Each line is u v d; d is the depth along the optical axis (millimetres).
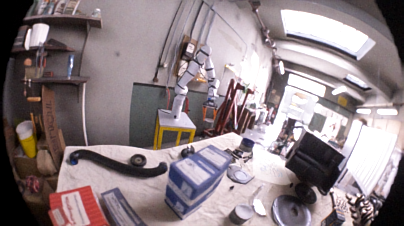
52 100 433
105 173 322
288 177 611
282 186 518
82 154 300
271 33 3033
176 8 1168
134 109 1354
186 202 248
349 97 2897
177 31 1359
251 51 3104
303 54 2689
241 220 271
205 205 363
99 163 348
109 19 687
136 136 1494
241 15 2166
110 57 901
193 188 228
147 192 343
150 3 907
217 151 407
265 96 6326
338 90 2155
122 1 668
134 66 1159
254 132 4023
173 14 1190
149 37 1135
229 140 1044
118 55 962
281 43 3089
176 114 1067
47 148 301
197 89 2087
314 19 1502
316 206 296
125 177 362
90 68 767
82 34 537
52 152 316
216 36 1908
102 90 960
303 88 5135
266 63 4597
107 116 1091
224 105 2593
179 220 270
